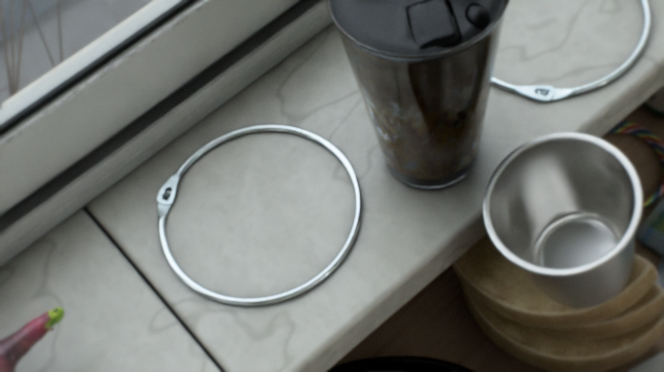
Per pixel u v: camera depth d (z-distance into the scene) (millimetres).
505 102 629
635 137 779
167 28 600
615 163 542
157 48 603
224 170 630
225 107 657
